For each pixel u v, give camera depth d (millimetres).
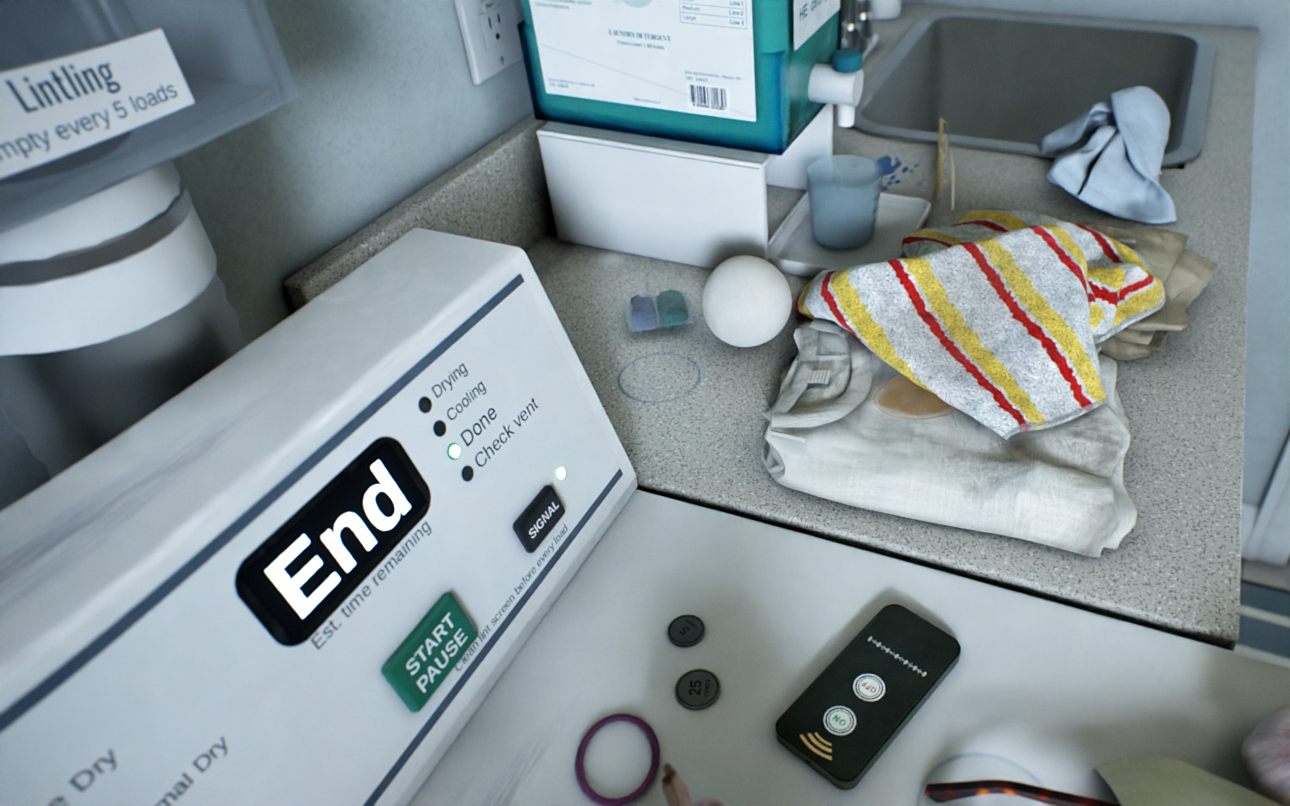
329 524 427
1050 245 701
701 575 570
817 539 590
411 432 467
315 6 637
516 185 842
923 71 1337
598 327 780
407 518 463
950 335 672
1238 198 917
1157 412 676
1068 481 581
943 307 682
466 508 496
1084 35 1304
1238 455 639
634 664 523
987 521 583
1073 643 526
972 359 657
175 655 370
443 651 474
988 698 501
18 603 350
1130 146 908
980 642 528
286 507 410
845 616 544
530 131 846
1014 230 712
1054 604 547
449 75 767
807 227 895
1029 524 576
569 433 566
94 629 348
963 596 553
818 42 787
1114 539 571
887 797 460
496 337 518
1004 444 622
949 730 487
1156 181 893
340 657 430
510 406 525
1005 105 1391
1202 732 483
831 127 911
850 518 603
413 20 719
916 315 681
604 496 592
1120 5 1325
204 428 422
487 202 810
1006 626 536
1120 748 477
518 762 481
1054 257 695
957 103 1414
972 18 1344
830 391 664
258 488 400
